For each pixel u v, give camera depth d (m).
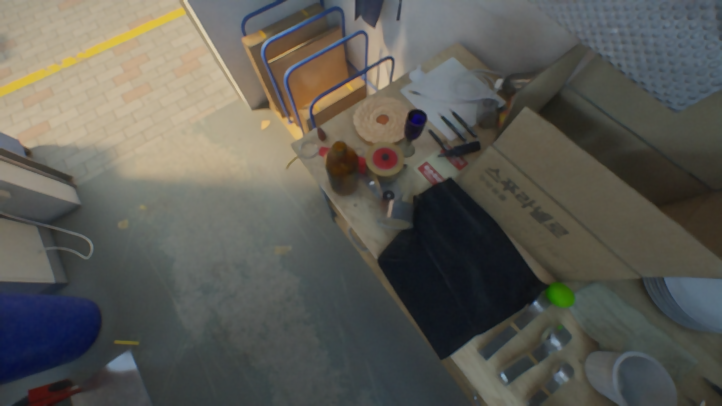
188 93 1.877
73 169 1.669
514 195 0.584
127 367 1.289
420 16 1.015
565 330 0.580
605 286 0.627
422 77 0.863
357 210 0.713
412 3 1.010
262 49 1.210
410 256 0.598
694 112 0.477
